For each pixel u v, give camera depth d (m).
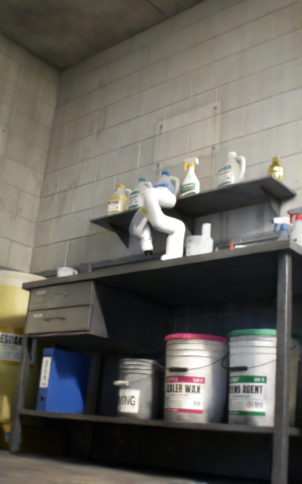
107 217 3.426
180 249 2.724
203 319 3.055
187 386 2.397
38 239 4.280
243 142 3.240
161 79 3.893
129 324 2.896
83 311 2.731
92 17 4.106
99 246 3.793
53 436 3.327
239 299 2.897
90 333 2.685
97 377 3.338
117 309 2.847
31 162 4.411
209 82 3.572
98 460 3.035
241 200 3.012
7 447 3.081
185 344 2.458
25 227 4.272
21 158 4.341
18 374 2.954
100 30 4.240
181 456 2.877
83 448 3.341
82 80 4.545
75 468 2.325
